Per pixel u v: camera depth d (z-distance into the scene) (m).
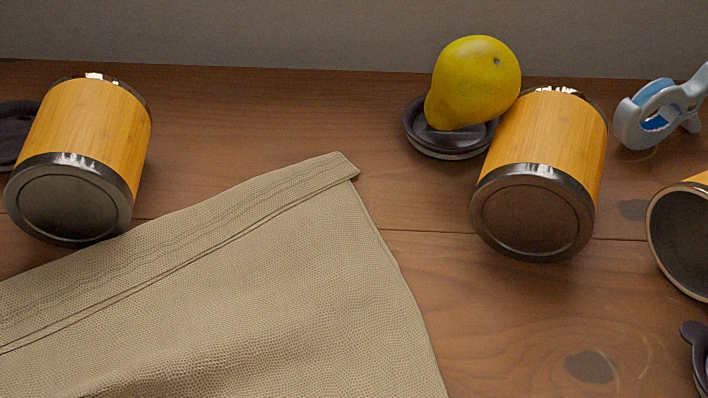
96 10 0.749
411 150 0.607
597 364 0.454
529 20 0.725
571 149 0.483
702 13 0.709
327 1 0.724
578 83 0.677
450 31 0.739
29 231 0.508
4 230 0.541
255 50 0.770
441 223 0.544
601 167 0.506
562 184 0.457
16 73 0.691
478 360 0.456
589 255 0.521
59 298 0.485
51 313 0.477
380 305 0.477
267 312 0.467
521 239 0.503
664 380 0.446
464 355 0.459
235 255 0.514
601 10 0.713
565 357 0.458
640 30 0.726
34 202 0.491
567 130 0.495
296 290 0.479
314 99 0.660
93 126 0.502
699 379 0.424
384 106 0.652
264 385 0.440
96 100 0.522
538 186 0.465
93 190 0.486
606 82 0.678
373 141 0.616
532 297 0.493
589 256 0.520
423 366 0.449
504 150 0.494
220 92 0.669
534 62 0.759
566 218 0.476
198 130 0.628
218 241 0.524
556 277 0.506
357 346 0.458
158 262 0.508
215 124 0.634
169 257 0.512
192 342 0.440
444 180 0.580
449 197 0.565
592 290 0.497
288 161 0.597
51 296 0.485
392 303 0.481
